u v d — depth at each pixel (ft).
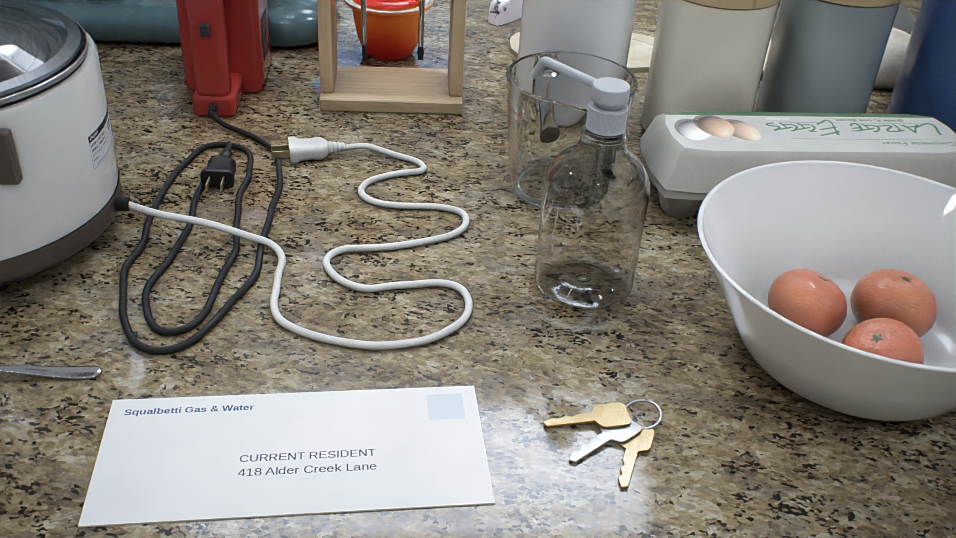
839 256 2.492
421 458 1.966
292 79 3.491
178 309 2.336
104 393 2.079
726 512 1.895
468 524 1.835
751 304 1.965
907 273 2.305
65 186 2.289
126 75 3.442
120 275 2.413
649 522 1.863
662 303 2.466
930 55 3.146
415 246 2.616
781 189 2.458
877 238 2.470
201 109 3.183
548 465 1.974
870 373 1.877
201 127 3.139
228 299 2.380
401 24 3.550
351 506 1.851
